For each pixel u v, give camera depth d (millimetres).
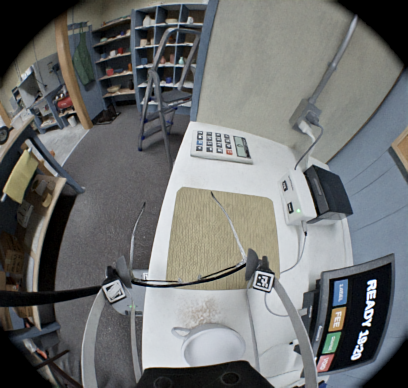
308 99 249
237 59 207
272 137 423
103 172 1087
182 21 493
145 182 1113
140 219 970
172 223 246
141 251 870
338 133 312
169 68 1207
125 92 1308
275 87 258
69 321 427
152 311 174
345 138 314
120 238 877
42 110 823
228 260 232
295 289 223
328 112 262
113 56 772
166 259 221
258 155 378
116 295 87
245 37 144
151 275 204
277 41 132
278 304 206
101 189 1011
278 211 302
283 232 280
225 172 325
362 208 278
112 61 912
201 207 270
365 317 66
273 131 399
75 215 857
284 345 157
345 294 124
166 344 146
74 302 541
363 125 230
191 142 335
